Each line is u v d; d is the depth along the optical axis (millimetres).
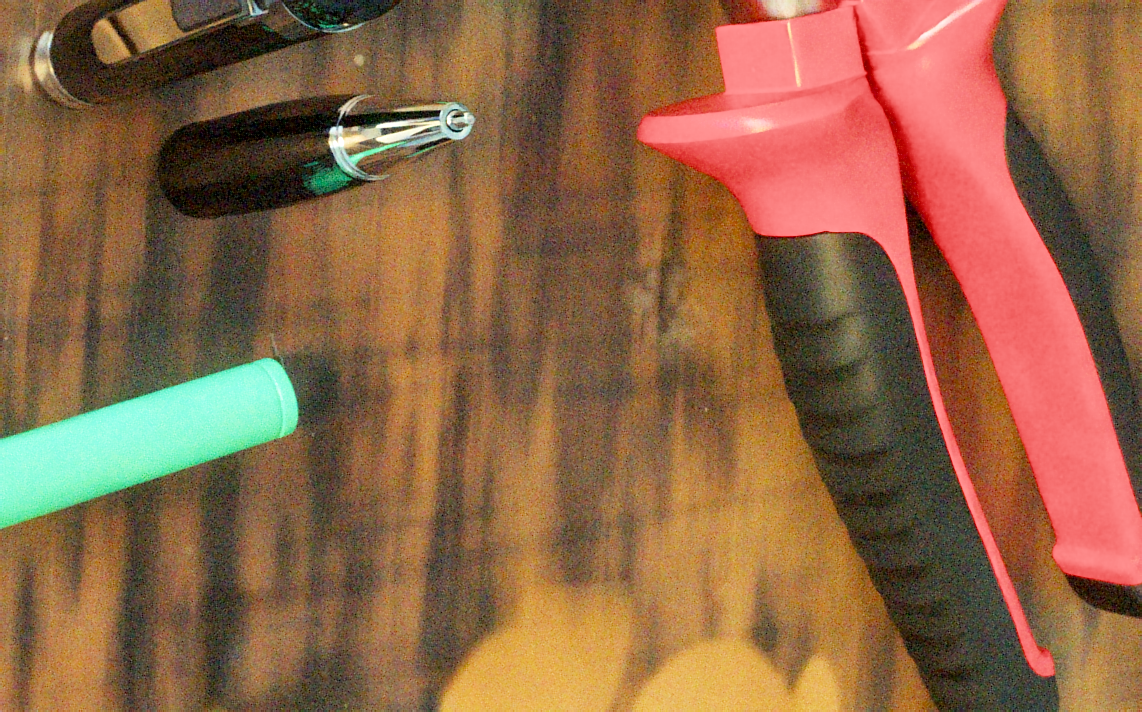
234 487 258
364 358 269
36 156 244
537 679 283
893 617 312
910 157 301
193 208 250
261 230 261
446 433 276
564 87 286
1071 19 344
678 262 297
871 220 282
